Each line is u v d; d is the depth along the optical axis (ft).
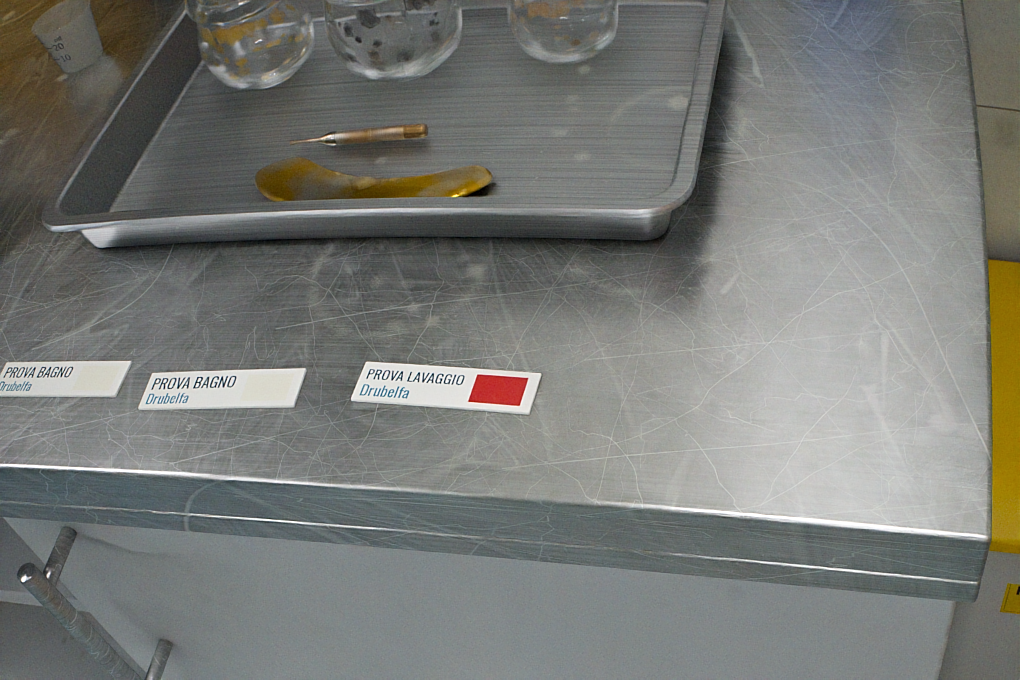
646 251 1.647
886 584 1.464
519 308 1.638
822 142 1.700
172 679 2.642
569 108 1.832
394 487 1.530
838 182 1.652
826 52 1.810
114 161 1.942
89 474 1.659
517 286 1.659
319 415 1.612
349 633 2.217
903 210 1.604
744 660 1.974
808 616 1.805
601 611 1.934
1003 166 3.251
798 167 1.681
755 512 1.410
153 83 2.013
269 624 2.261
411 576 1.970
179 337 1.747
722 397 1.500
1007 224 3.447
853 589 1.492
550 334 1.604
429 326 1.653
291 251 1.790
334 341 1.675
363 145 1.883
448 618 2.074
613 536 1.510
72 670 3.533
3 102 2.261
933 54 1.771
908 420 1.432
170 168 1.967
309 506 1.607
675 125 1.767
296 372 1.653
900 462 1.405
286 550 1.985
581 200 1.572
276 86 2.028
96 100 2.159
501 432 1.538
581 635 2.022
